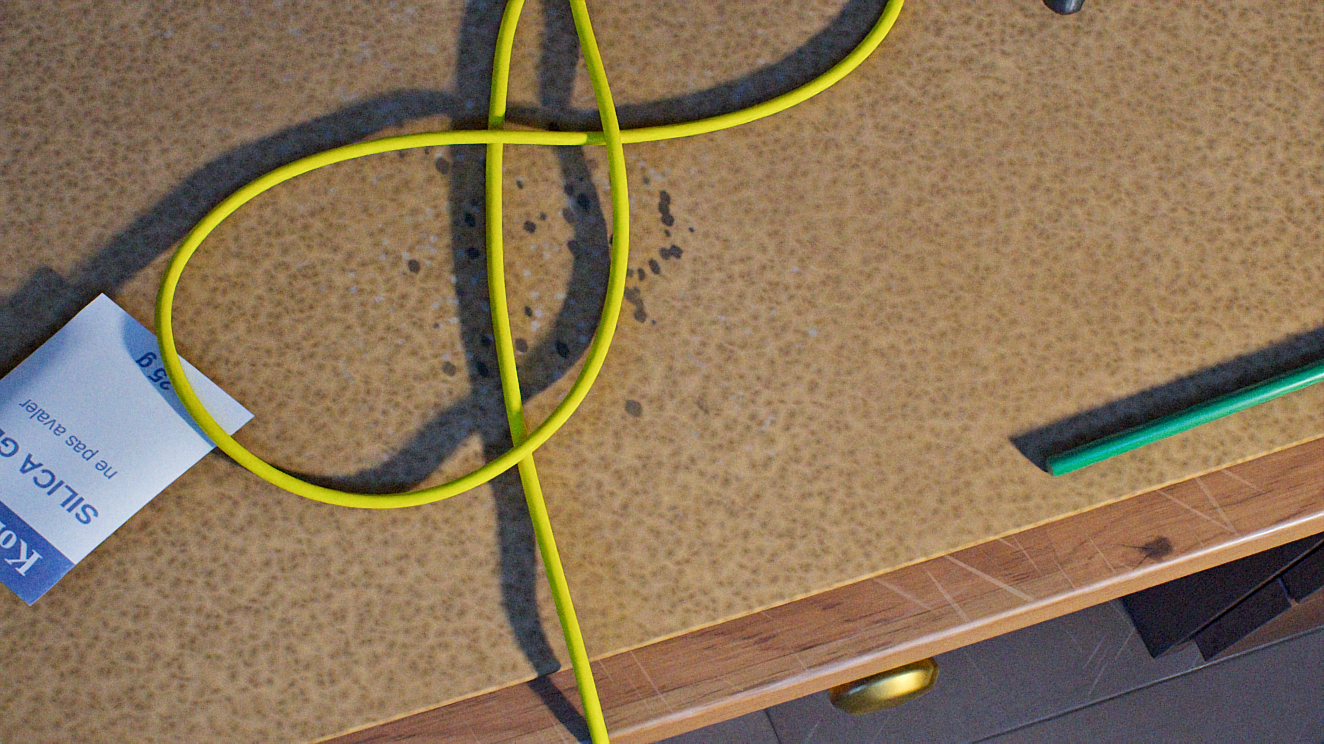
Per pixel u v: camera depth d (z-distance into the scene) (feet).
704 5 2.494
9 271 2.364
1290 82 2.495
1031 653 4.898
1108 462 2.347
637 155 2.434
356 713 2.234
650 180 2.425
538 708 2.256
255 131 2.425
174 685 2.234
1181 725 4.859
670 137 2.430
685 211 2.416
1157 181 2.450
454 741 2.242
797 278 2.397
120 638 2.247
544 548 2.274
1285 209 2.446
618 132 2.408
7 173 2.398
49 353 2.305
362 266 2.381
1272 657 4.915
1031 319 2.393
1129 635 4.919
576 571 2.288
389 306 2.369
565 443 2.330
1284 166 2.462
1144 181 2.449
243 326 2.355
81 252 2.374
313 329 2.357
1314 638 4.932
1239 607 4.325
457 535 2.295
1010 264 2.412
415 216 2.401
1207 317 2.403
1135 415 2.365
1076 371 2.377
